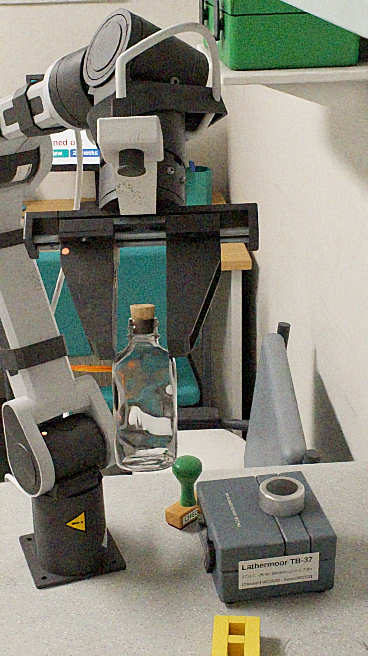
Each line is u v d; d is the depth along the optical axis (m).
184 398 2.341
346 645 0.874
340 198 1.501
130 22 0.676
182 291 0.615
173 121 0.666
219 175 2.965
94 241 0.635
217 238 0.631
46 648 0.880
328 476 1.138
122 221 0.642
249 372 2.680
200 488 0.996
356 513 1.067
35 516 0.970
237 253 2.419
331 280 1.594
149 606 0.931
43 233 0.661
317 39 1.240
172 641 0.885
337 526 1.045
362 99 1.256
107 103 0.659
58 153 2.692
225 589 0.917
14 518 1.074
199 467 1.034
